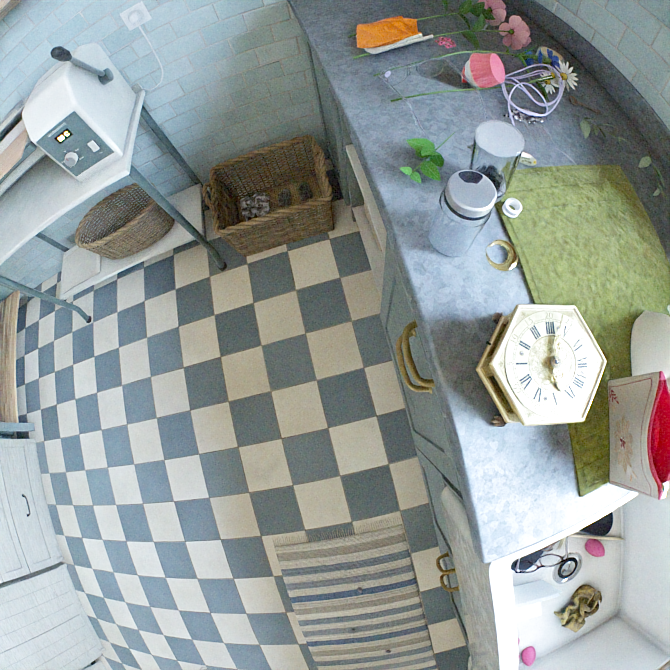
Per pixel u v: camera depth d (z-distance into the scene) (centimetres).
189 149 115.4
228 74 86.8
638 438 22.7
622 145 37.7
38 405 140.6
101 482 127.3
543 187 36.9
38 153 57.7
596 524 51.3
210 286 139.8
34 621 69.3
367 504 114.7
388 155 40.7
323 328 130.1
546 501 29.9
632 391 26.0
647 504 43.5
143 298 143.3
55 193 71.4
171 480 124.2
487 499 31.0
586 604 46.7
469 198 26.9
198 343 134.9
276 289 135.7
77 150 58.9
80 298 149.6
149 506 122.7
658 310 31.7
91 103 52.3
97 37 50.0
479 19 38.5
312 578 109.8
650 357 27.2
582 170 36.9
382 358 125.2
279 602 109.0
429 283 36.4
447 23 47.8
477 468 31.8
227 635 106.5
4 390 130.7
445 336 35.0
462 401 33.5
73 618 97.9
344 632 102.9
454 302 35.7
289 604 108.4
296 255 137.8
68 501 127.0
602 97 40.4
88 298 148.7
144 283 145.1
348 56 46.8
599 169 36.7
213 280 140.2
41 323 151.4
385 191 39.5
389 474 116.2
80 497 126.8
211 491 121.6
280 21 71.1
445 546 80.5
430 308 35.8
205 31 66.7
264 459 122.2
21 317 155.9
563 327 27.0
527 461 31.2
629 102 36.3
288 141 119.9
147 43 62.2
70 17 36.2
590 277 33.9
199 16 60.3
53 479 130.5
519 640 47.1
